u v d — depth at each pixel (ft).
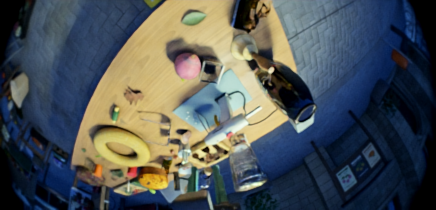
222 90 1.530
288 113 0.921
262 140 7.783
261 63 0.905
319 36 3.906
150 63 1.153
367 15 2.954
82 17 1.916
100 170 2.048
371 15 2.875
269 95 1.074
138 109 1.458
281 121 2.226
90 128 1.448
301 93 0.836
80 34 2.207
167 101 1.481
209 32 1.091
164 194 4.299
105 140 1.445
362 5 2.608
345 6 2.898
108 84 1.152
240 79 1.491
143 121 1.593
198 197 0.227
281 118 2.165
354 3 2.669
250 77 1.499
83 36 2.299
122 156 1.924
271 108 1.932
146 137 1.798
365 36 3.945
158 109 1.525
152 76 1.244
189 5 0.896
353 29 3.672
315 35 3.864
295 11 3.210
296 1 2.965
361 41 4.178
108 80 1.125
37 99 2.377
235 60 1.326
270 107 1.912
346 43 4.223
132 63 1.100
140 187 2.958
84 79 3.139
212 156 2.286
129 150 1.931
